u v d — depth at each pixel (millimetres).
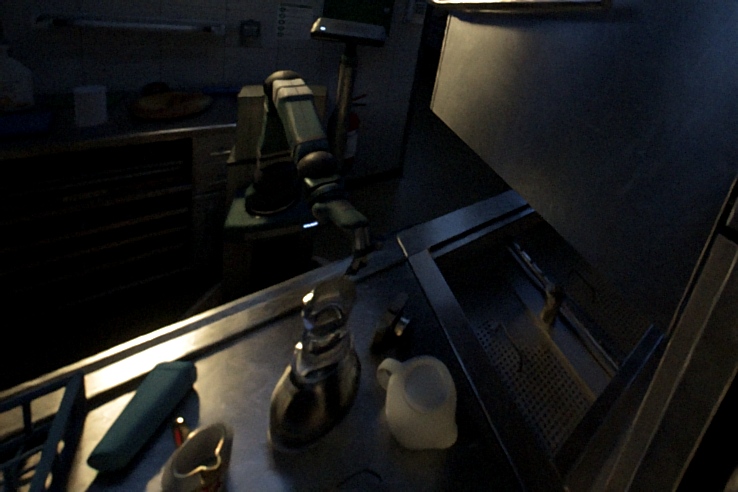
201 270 1454
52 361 1077
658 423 352
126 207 1176
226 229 901
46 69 1171
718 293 315
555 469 528
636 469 369
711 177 347
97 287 1176
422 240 910
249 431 496
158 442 467
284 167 973
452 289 940
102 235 1141
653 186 394
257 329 624
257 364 574
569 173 491
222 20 1446
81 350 1118
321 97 1087
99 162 1223
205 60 1451
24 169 1107
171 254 1345
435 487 482
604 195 444
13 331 1128
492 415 577
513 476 510
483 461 518
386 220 1954
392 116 2171
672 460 340
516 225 1171
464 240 940
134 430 445
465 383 612
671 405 342
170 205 1222
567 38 504
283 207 982
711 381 316
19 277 1037
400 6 1964
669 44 386
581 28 484
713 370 315
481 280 994
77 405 461
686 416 331
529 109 562
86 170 1159
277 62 1636
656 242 388
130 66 1306
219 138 1227
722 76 343
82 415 468
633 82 418
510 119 599
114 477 431
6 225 968
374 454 501
